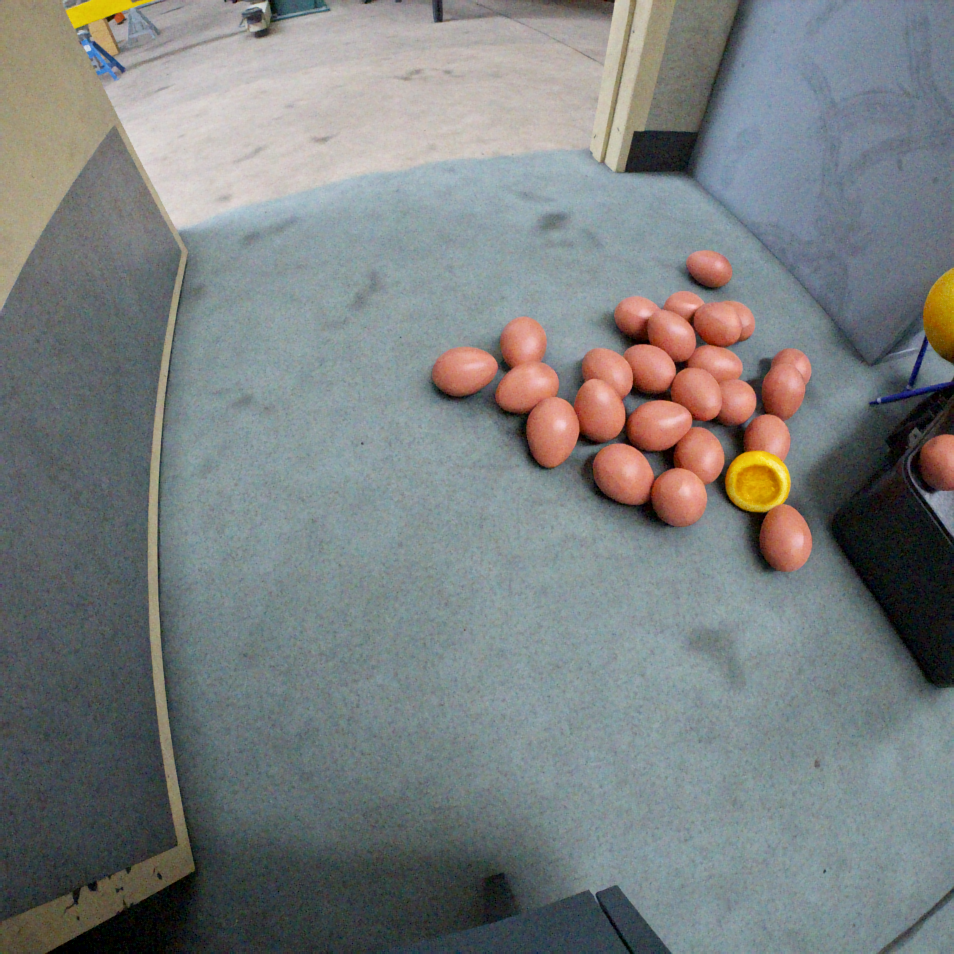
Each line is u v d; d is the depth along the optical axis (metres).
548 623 0.428
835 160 0.513
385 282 0.647
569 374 0.565
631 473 0.438
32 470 0.277
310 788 0.355
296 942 0.287
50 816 0.194
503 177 0.803
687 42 0.586
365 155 0.863
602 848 0.331
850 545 0.435
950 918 0.255
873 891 0.283
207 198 0.813
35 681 0.227
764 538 0.433
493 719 0.388
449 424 0.530
